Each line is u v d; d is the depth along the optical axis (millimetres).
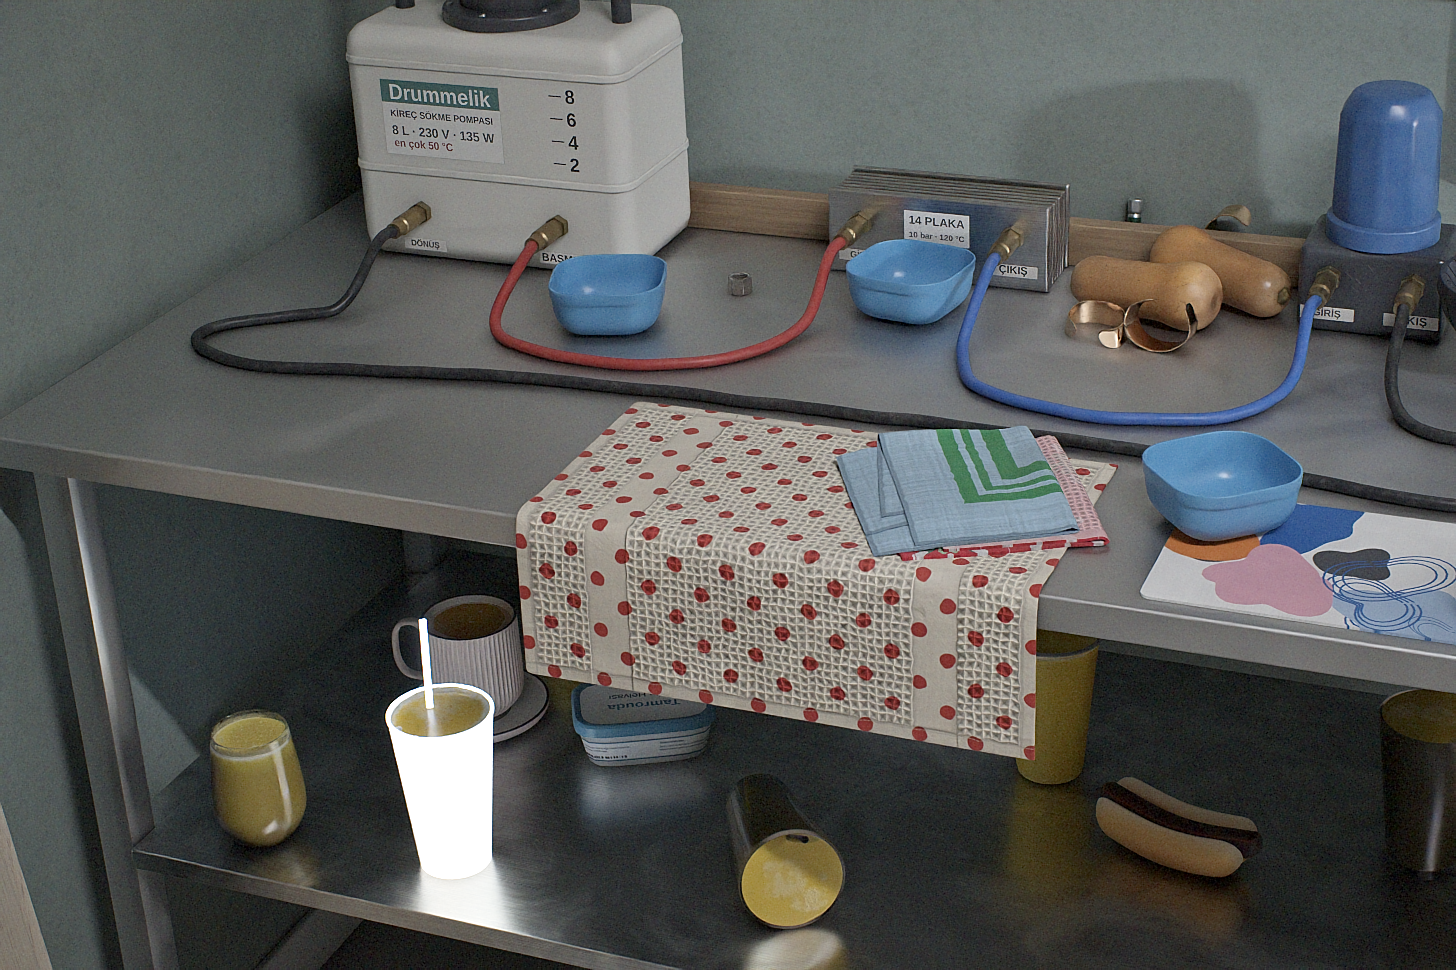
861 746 2301
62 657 2218
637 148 2238
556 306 2145
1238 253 2134
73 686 2156
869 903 2081
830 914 2070
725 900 2094
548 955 2062
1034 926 2042
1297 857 2112
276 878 2153
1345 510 1800
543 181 2257
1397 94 2020
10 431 2038
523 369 2105
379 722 2378
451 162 2288
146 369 2142
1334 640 1642
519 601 2582
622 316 2133
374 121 2301
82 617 2114
